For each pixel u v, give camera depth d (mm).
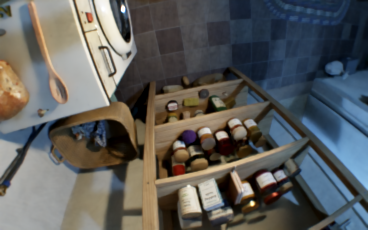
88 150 940
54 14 267
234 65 1342
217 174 533
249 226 571
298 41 1290
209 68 1322
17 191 440
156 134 795
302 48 1339
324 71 1557
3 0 203
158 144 836
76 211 696
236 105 1212
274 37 1241
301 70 1491
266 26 1175
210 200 482
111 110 760
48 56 308
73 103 405
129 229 621
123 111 804
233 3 1040
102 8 425
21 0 221
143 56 1168
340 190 556
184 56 1229
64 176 797
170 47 1169
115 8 719
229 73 1378
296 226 509
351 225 405
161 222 648
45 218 533
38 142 658
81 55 340
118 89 1280
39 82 345
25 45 281
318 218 485
